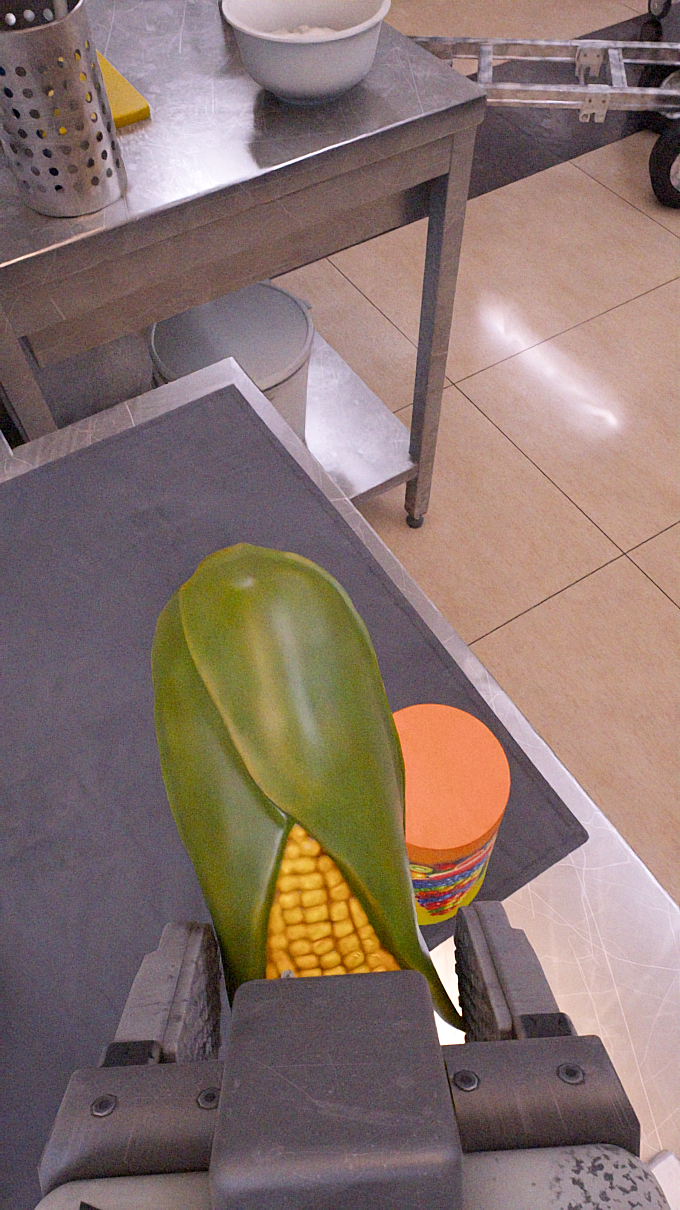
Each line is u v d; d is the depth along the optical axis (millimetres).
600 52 2344
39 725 487
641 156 2513
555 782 462
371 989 124
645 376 1983
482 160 2521
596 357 2023
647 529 1729
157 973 173
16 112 793
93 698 496
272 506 575
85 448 610
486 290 2176
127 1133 126
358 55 920
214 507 576
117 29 1099
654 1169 355
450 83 998
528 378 1988
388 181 1016
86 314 982
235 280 1065
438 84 998
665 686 1528
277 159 914
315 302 2164
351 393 1664
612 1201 110
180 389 644
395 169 1008
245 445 608
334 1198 96
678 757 1451
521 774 464
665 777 1432
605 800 1411
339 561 548
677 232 2297
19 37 712
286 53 895
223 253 962
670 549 1699
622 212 2355
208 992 186
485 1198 111
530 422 1907
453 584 1664
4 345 894
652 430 1885
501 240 2295
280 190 932
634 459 1837
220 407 630
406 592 534
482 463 1841
